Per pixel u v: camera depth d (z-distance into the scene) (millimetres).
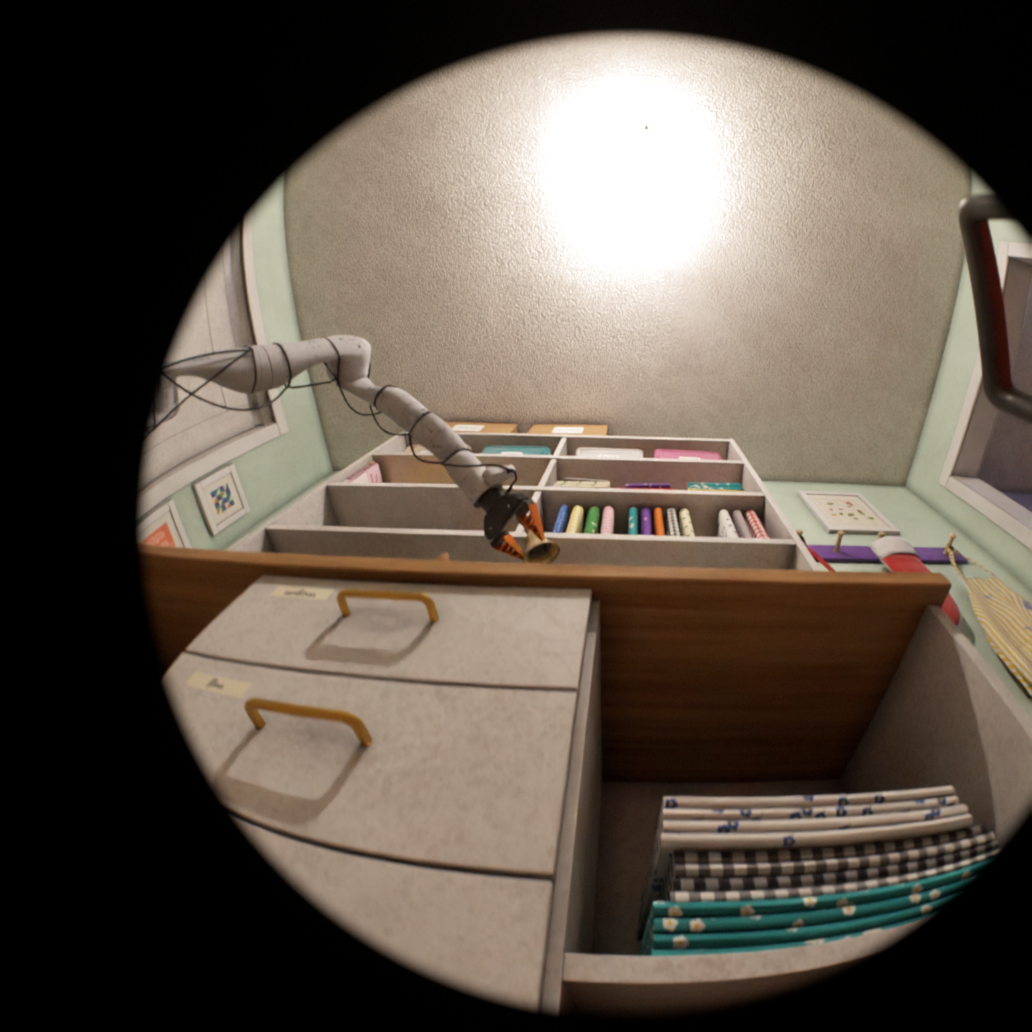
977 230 268
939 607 544
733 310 1720
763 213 1543
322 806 282
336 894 228
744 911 281
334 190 1476
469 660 425
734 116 1379
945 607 1114
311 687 380
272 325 1578
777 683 620
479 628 466
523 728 359
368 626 460
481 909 236
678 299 1704
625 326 1757
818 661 598
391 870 250
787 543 1026
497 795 305
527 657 431
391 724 353
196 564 534
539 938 224
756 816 355
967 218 267
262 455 1598
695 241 1599
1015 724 382
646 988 228
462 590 524
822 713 654
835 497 1899
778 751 702
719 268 1645
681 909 281
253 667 393
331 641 435
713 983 222
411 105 1334
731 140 1421
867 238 1567
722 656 594
